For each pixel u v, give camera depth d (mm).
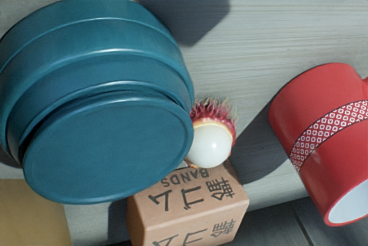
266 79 346
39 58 203
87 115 201
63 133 203
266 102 368
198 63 302
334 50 356
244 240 495
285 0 294
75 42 206
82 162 223
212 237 399
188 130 239
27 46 209
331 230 541
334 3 317
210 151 315
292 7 302
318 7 313
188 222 358
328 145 327
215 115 324
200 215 360
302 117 344
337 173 317
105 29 215
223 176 387
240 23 292
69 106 200
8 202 290
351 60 377
